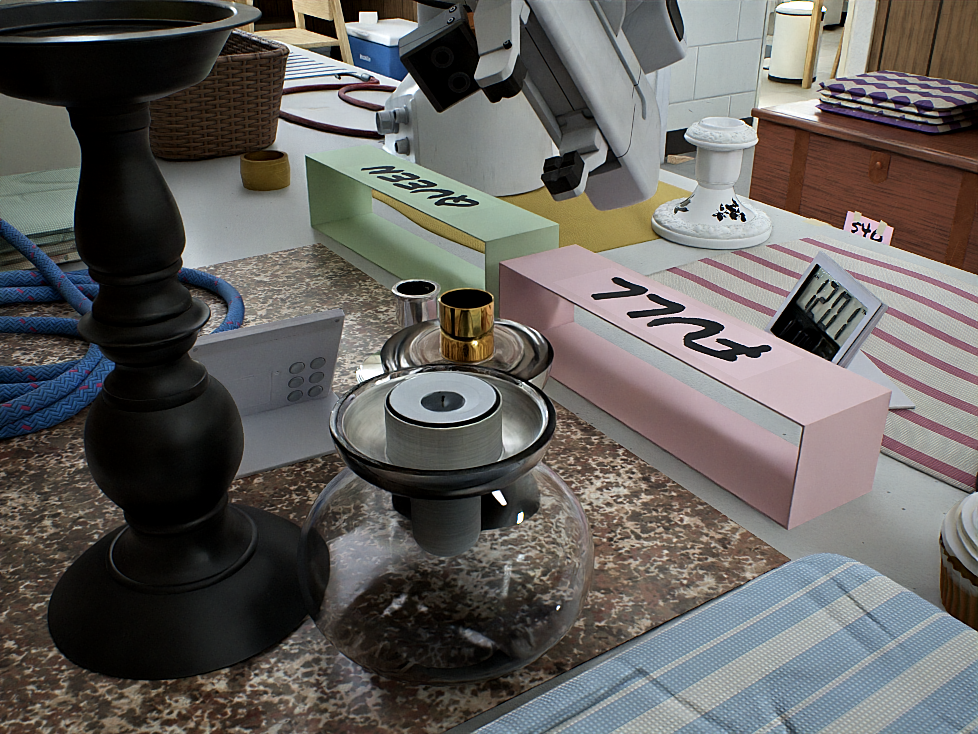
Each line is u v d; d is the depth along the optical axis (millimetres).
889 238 2313
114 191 331
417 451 343
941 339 645
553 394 579
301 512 471
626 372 602
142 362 357
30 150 915
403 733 351
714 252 793
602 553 443
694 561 438
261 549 414
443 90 561
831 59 5861
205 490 377
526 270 603
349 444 343
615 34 535
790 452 520
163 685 372
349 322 668
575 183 488
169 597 386
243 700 365
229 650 381
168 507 374
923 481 497
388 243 809
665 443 528
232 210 890
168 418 364
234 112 1031
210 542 398
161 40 292
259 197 925
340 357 620
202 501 381
